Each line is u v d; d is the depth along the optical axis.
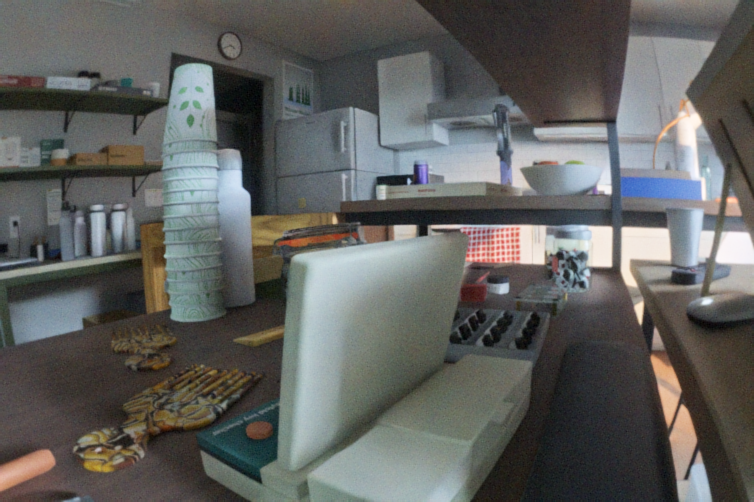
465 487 0.154
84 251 1.769
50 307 1.862
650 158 2.581
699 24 2.085
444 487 0.136
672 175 0.881
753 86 0.220
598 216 0.904
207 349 0.395
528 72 0.518
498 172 3.224
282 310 0.566
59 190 1.884
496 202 1.014
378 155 3.385
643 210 0.829
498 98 2.700
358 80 3.739
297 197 3.342
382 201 1.172
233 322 0.503
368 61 3.660
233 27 2.874
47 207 1.823
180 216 0.486
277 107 3.463
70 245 1.550
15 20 1.360
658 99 2.218
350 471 0.143
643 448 0.150
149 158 2.433
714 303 0.300
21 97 1.401
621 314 0.455
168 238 0.498
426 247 0.205
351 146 3.046
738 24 0.194
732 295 0.304
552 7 0.313
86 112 1.972
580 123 0.801
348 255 0.154
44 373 0.292
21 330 1.682
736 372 0.196
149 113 2.305
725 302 0.295
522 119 2.864
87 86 1.685
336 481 0.137
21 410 0.215
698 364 0.225
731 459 0.117
